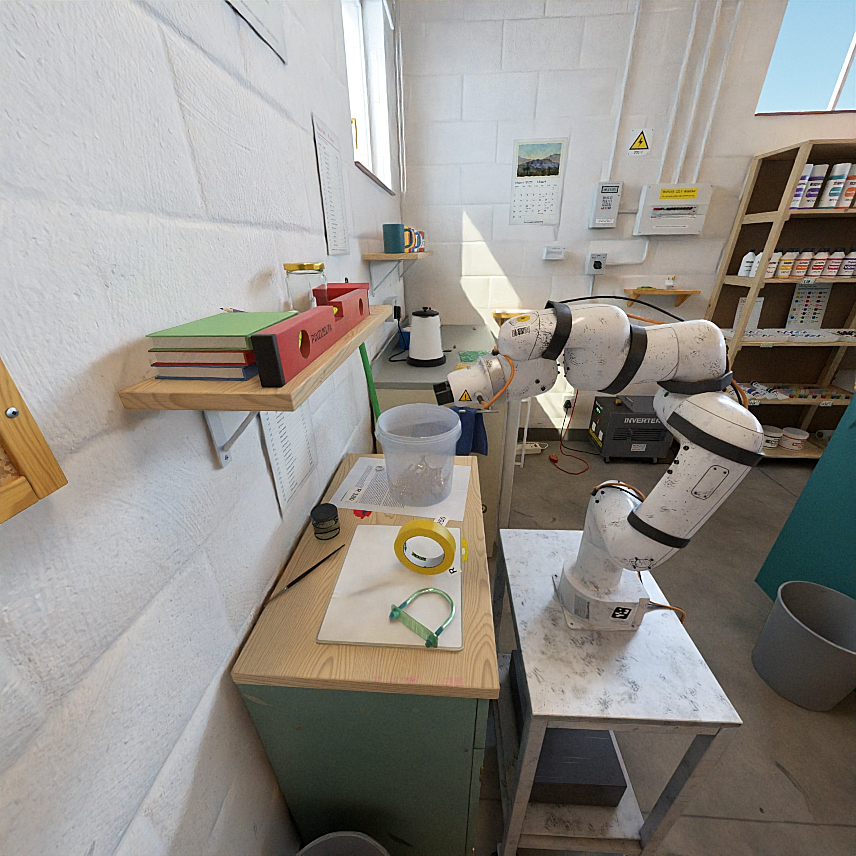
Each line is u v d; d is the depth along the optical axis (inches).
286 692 22.08
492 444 59.40
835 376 96.82
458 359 66.57
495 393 20.62
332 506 30.97
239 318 17.90
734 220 83.57
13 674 11.24
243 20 22.38
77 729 13.09
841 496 50.41
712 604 60.44
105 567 14.09
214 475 20.56
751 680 49.82
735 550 71.09
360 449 52.53
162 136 16.44
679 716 21.92
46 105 11.84
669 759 42.25
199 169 18.94
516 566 32.38
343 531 31.85
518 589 30.20
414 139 81.12
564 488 89.98
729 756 42.44
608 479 93.26
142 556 15.80
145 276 15.65
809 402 87.34
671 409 20.06
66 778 12.72
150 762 16.37
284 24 27.74
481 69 75.26
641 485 90.76
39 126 11.69
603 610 26.13
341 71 41.19
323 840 25.98
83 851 13.43
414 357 62.58
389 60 70.49
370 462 42.10
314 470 35.42
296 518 31.47
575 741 33.54
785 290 89.20
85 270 13.19
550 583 30.71
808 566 54.88
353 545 30.10
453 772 25.27
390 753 24.62
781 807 38.54
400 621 23.81
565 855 35.66
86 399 13.26
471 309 96.36
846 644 47.53
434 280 93.66
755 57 72.01
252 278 23.92
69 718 12.85
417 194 85.65
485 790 40.00
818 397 89.73
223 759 21.69
